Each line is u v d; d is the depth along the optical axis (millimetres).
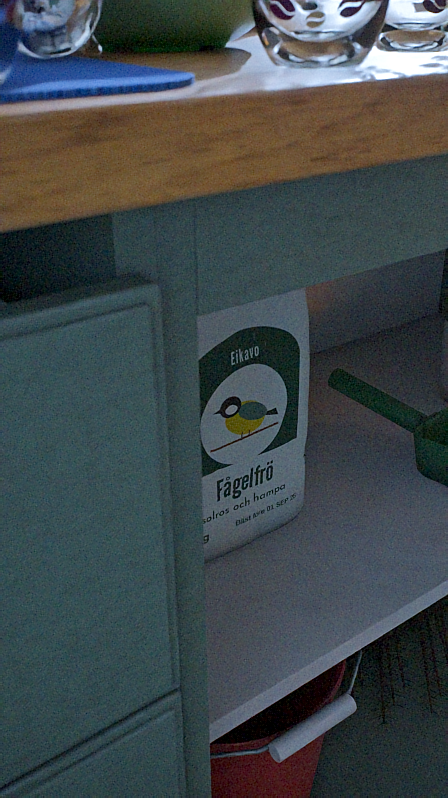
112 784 371
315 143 274
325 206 343
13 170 214
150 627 346
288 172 272
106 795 371
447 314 801
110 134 227
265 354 553
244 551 618
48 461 280
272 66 331
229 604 564
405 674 910
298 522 651
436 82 299
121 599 328
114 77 266
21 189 217
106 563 315
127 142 231
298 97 262
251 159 260
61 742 339
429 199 382
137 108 229
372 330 1010
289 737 592
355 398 760
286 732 598
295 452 614
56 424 276
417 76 293
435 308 1073
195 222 305
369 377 895
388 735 836
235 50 428
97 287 280
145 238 294
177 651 368
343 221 353
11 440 268
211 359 521
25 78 266
